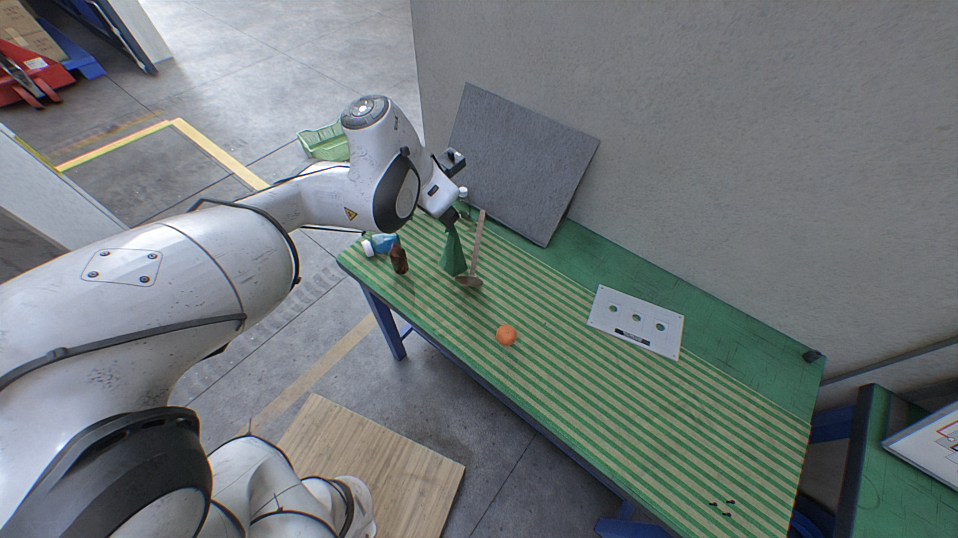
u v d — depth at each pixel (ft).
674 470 2.359
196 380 5.246
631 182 2.944
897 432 2.513
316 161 1.618
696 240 2.910
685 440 2.465
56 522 0.564
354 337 5.674
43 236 4.546
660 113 2.454
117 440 0.652
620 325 2.941
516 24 2.696
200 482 0.742
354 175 1.464
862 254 2.242
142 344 0.711
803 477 3.984
